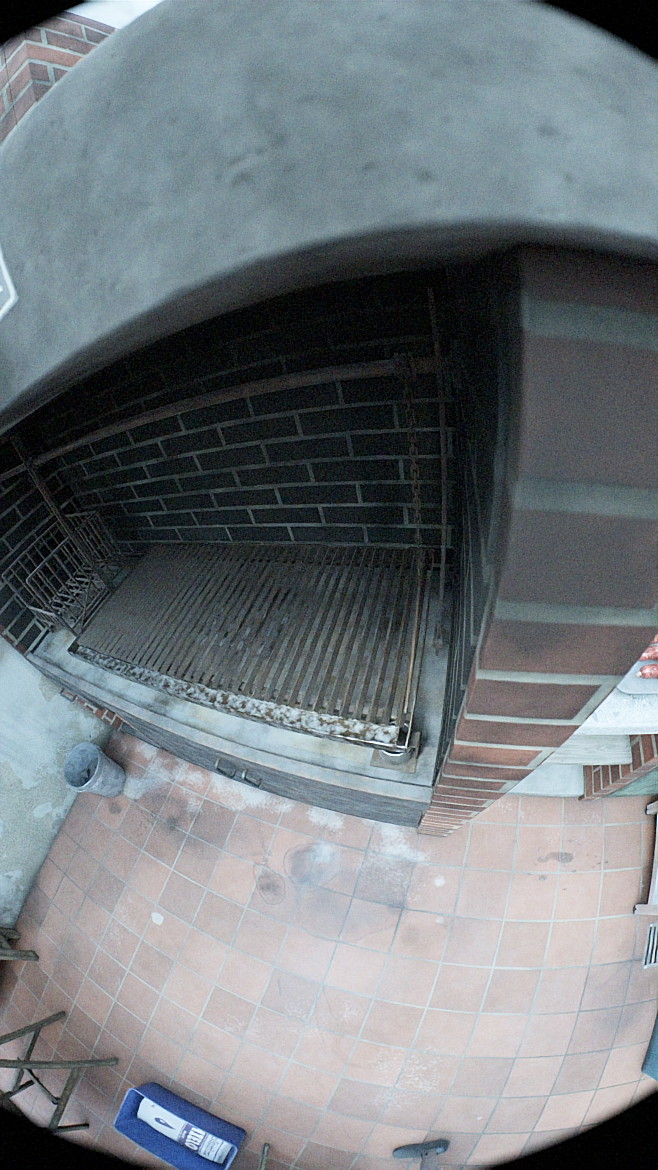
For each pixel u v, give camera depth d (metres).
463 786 0.450
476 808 0.557
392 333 0.635
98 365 0.196
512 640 0.193
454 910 0.839
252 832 1.239
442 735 0.529
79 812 1.361
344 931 0.865
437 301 0.554
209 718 0.853
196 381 0.849
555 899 0.738
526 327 0.086
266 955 0.816
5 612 1.091
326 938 0.852
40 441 1.174
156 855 1.182
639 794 0.832
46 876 1.057
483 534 0.214
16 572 1.139
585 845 0.846
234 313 0.685
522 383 0.101
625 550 0.125
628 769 0.716
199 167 0.056
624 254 0.052
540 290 0.074
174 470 1.112
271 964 0.785
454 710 0.342
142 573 1.232
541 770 1.103
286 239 0.073
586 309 0.071
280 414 0.862
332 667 0.767
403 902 0.913
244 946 0.850
